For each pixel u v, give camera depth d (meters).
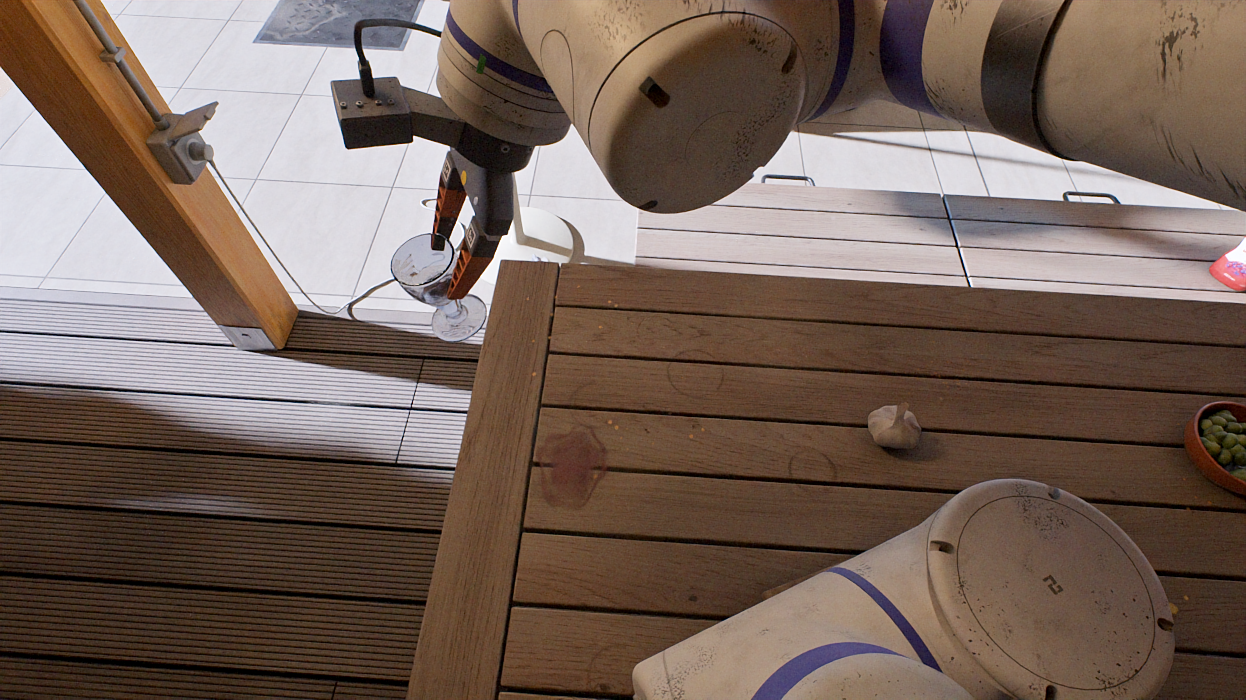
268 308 1.688
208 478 1.575
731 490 0.791
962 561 0.449
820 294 0.960
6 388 1.700
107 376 1.726
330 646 1.372
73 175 2.143
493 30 0.371
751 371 0.885
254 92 2.400
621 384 0.870
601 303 0.944
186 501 1.541
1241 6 0.182
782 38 0.265
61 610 1.404
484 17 0.369
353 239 2.008
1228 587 0.737
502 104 0.399
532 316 0.929
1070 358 0.906
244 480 1.574
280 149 2.230
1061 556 0.452
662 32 0.255
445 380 1.738
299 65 2.496
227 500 1.545
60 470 1.578
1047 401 0.867
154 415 1.666
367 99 0.408
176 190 1.327
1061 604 0.434
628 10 0.267
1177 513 0.784
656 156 0.282
